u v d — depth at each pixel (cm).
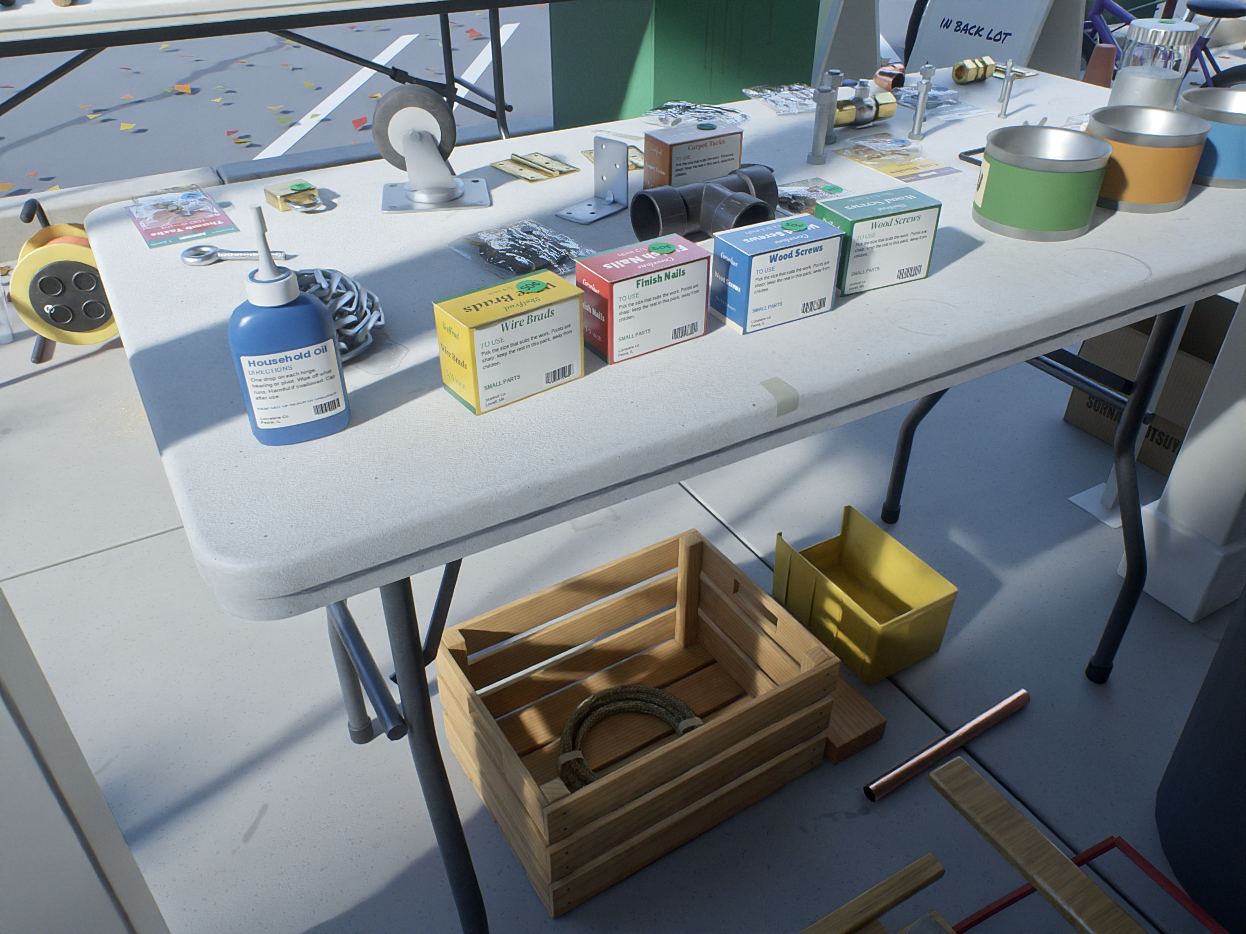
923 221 73.3
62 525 169.6
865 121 110.2
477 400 59.1
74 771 67.3
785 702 112.7
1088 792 124.1
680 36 240.5
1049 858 98.3
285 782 125.5
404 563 53.1
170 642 146.2
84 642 146.2
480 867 115.5
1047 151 87.5
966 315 71.2
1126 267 78.4
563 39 276.9
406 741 130.9
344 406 57.6
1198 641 146.2
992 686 138.9
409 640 77.2
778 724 115.6
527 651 128.3
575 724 129.5
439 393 62.0
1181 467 144.7
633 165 98.5
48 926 65.7
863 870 115.1
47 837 62.0
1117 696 137.3
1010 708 133.2
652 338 65.8
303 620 150.1
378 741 130.9
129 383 210.6
